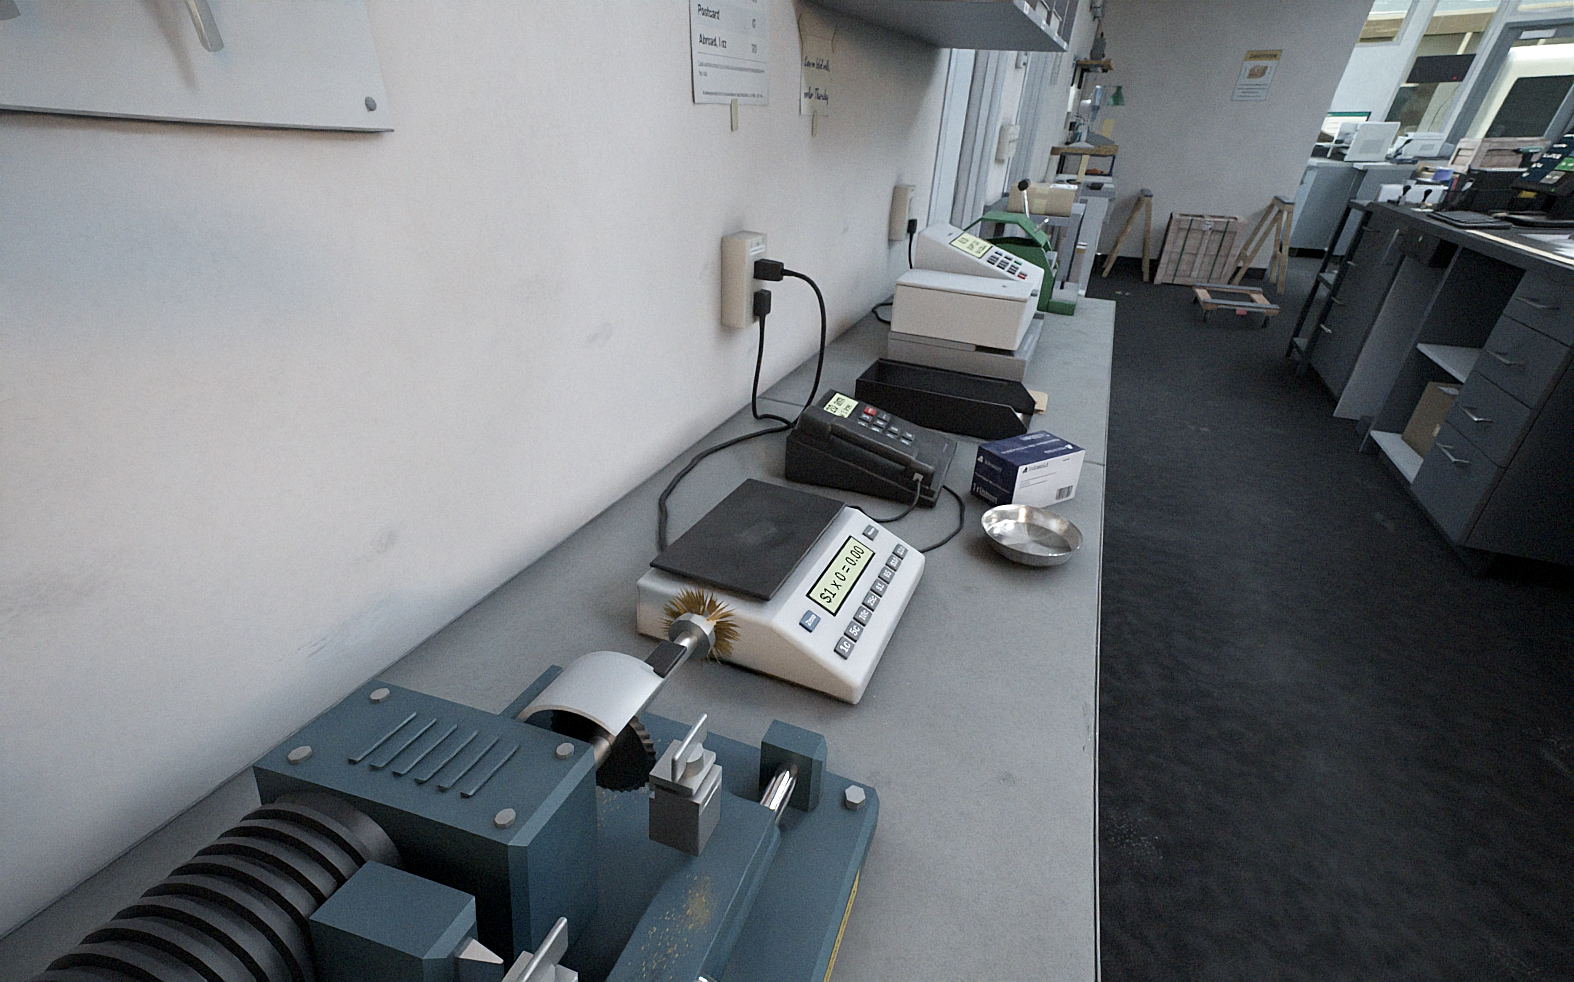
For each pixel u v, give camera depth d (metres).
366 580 0.603
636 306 0.862
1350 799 1.825
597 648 0.670
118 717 0.481
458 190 0.608
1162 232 7.622
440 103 0.582
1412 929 1.575
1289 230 6.744
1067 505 0.984
